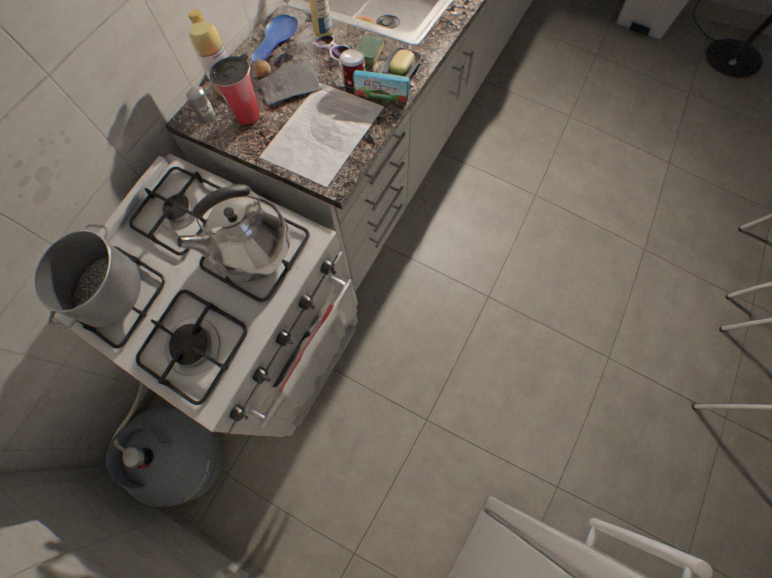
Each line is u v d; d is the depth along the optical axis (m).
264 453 1.701
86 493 1.334
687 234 1.969
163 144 1.203
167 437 1.360
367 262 1.713
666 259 1.928
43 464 1.303
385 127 1.114
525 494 1.615
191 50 1.116
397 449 1.694
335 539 1.583
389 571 1.538
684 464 1.619
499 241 1.981
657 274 1.904
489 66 2.093
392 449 1.694
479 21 1.515
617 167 2.108
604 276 1.909
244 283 1.024
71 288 0.966
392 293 1.912
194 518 1.617
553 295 1.886
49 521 1.085
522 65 2.360
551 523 1.573
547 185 2.077
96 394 1.414
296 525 1.604
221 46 1.033
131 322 1.000
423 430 1.715
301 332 1.158
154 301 1.017
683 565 0.553
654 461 1.630
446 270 1.941
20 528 1.000
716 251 1.935
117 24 0.888
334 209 1.128
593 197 2.049
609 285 1.893
